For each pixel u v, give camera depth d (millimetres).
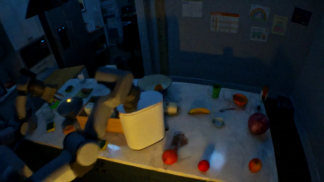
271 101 2701
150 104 884
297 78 2292
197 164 977
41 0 714
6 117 2080
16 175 441
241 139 1059
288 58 2124
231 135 1088
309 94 1937
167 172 988
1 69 2204
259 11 1792
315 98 1785
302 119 2122
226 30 2188
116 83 513
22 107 795
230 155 991
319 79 1676
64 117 1276
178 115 1249
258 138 1051
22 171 503
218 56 2564
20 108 788
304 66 2047
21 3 1712
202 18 2162
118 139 1154
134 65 3923
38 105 2175
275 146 2089
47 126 1296
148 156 1044
